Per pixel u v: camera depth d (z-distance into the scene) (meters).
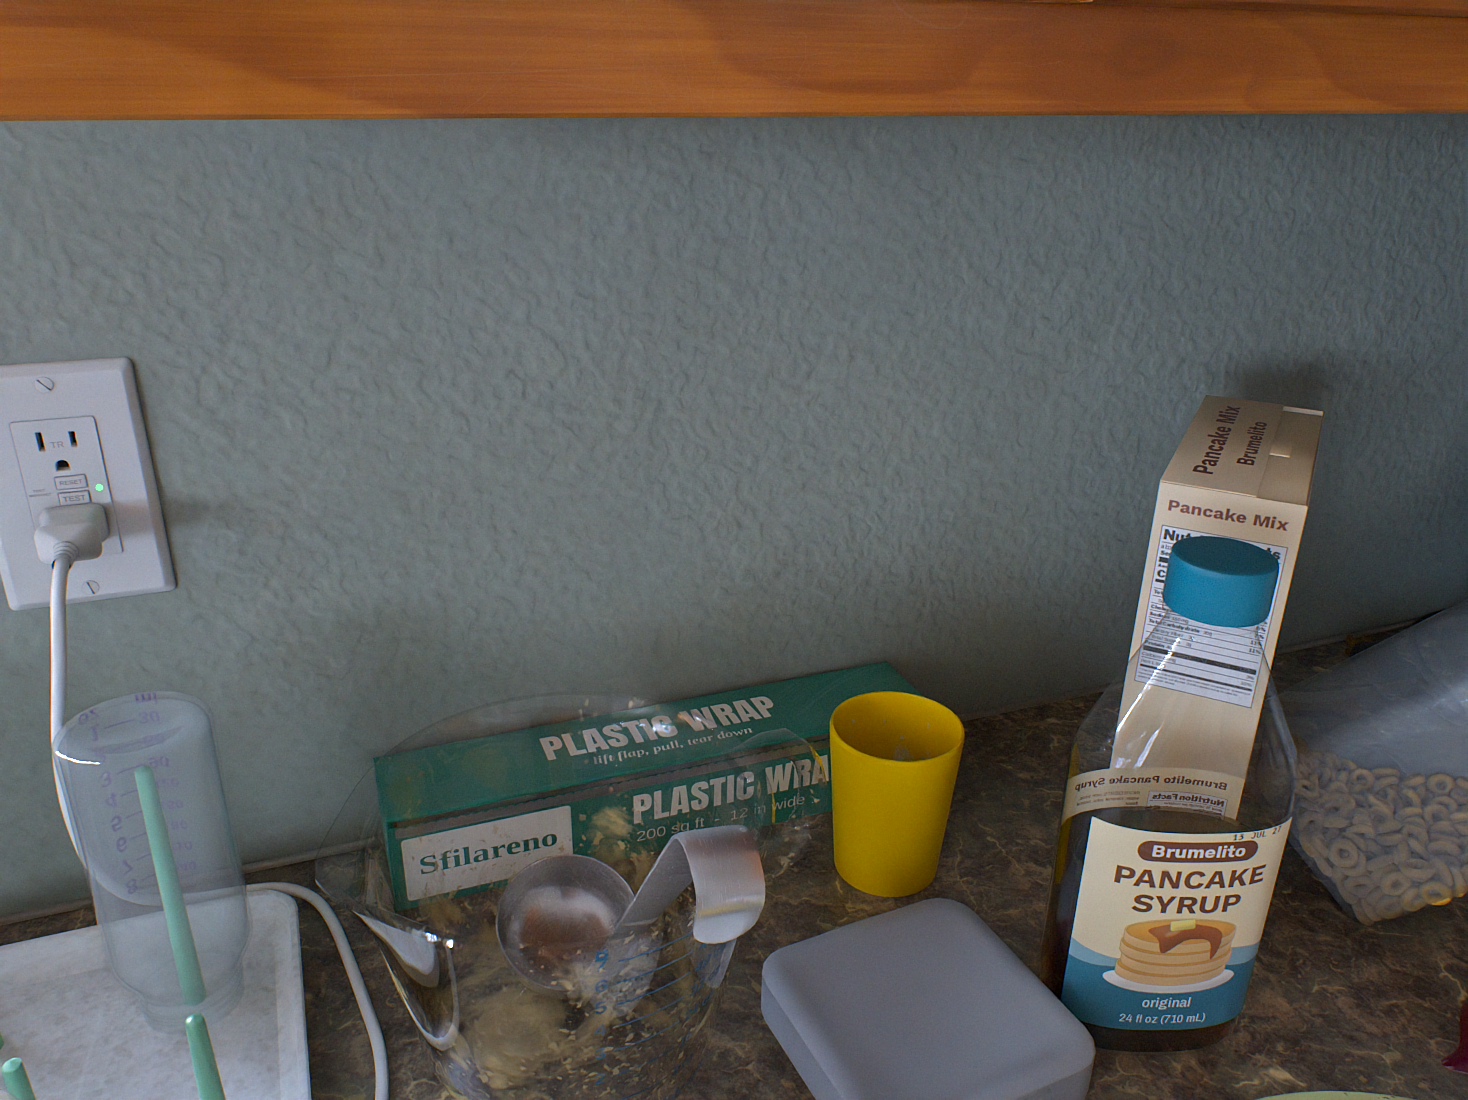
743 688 0.694
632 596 0.652
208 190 0.498
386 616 0.602
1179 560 0.445
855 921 0.596
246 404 0.537
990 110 0.284
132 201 0.489
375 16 0.228
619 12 0.244
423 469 0.579
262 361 0.532
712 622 0.678
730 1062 0.512
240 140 0.495
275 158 0.502
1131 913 0.484
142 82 0.218
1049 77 0.287
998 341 0.676
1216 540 0.461
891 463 0.682
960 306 0.658
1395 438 0.834
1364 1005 0.549
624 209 0.566
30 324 0.492
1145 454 0.752
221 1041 0.511
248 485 0.551
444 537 0.597
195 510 0.546
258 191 0.505
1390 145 0.728
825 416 0.653
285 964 0.550
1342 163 0.720
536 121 0.536
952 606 0.741
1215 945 0.491
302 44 0.225
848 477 0.674
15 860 0.579
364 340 0.545
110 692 0.565
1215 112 0.309
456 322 0.558
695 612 0.671
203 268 0.508
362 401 0.556
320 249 0.523
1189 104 0.305
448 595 0.610
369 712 0.619
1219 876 0.475
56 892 0.594
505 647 0.634
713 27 0.253
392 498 0.579
